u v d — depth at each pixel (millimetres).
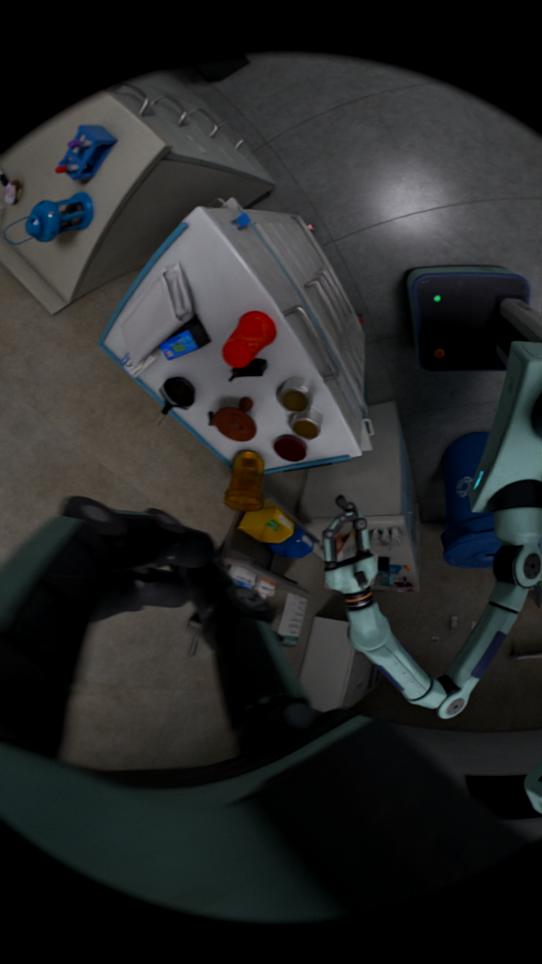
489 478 468
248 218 266
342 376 600
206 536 122
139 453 664
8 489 343
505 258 505
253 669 67
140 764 410
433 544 2542
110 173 135
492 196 294
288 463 755
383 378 1363
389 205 534
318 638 1369
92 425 538
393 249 712
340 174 460
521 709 998
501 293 533
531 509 406
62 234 226
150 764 436
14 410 349
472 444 1405
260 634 84
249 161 354
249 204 609
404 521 1030
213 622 99
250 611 97
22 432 372
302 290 459
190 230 239
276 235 392
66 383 464
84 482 517
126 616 563
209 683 750
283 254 404
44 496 422
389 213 567
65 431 473
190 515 809
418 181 389
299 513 1386
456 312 696
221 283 325
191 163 201
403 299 912
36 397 397
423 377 1258
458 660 426
